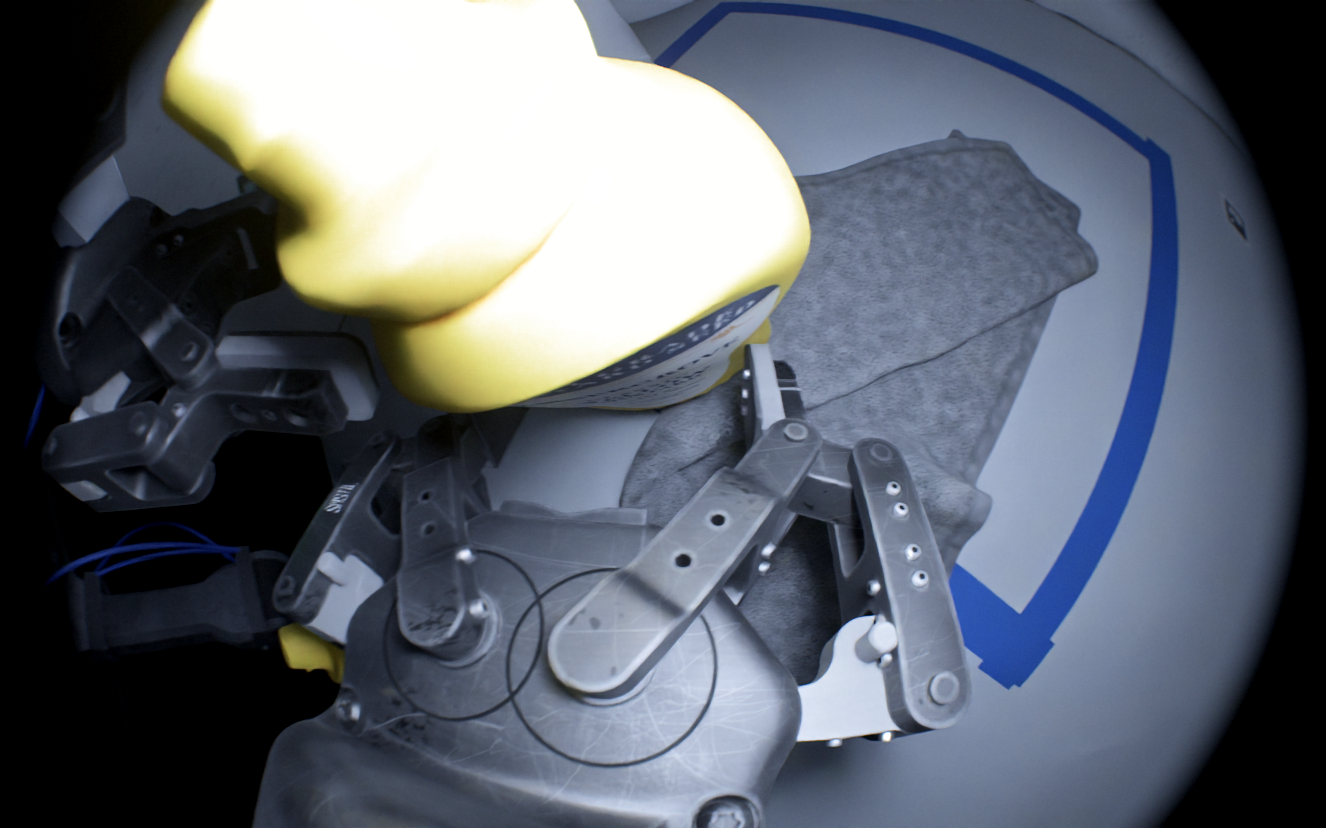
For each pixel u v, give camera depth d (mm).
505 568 60
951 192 168
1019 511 145
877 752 150
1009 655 130
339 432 470
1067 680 105
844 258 190
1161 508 92
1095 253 116
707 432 193
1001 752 112
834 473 76
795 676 180
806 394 181
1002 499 151
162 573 683
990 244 157
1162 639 68
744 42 262
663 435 201
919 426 173
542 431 279
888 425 172
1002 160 153
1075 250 124
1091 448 127
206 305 50
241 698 1012
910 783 134
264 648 172
